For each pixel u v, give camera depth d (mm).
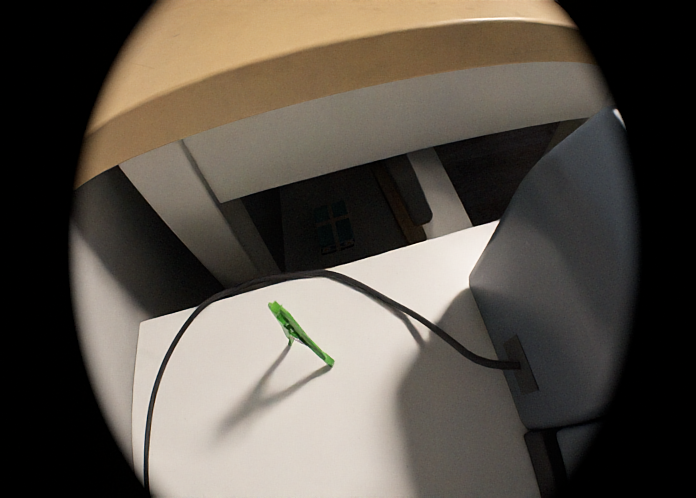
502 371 188
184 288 330
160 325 222
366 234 834
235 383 197
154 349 212
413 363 196
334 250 803
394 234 826
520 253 136
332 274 230
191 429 181
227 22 182
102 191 209
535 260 125
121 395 190
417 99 235
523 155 1343
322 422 181
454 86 233
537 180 118
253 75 151
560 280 110
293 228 864
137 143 157
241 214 329
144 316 245
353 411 183
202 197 243
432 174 933
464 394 183
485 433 170
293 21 168
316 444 175
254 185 261
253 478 166
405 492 158
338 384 193
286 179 266
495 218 1167
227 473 167
